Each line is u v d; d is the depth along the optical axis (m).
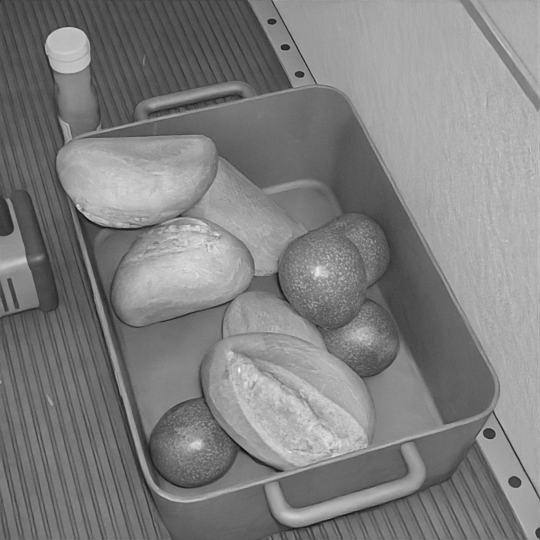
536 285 0.838
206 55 1.300
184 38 1.320
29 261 1.000
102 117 1.233
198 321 1.052
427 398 0.999
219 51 1.306
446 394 0.965
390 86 1.034
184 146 0.980
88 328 1.052
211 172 0.994
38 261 1.000
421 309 0.986
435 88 0.931
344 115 1.084
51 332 1.050
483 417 0.850
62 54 1.021
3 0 1.363
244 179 1.062
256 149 1.117
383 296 1.067
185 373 1.015
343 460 0.827
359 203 1.088
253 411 0.821
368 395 0.863
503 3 0.782
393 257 1.028
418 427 0.981
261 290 1.076
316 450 0.829
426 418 0.987
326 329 0.951
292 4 1.275
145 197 0.950
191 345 1.035
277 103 1.084
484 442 0.969
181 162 0.965
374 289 1.077
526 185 0.813
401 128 1.033
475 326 0.979
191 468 0.883
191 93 1.083
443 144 0.945
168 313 0.979
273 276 1.087
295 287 0.903
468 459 0.966
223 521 0.853
